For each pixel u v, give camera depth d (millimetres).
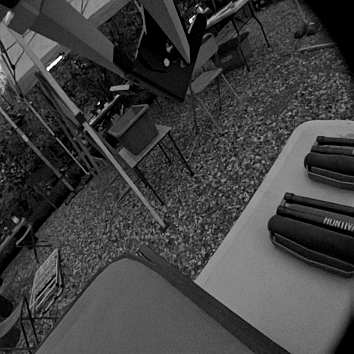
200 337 84
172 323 95
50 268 2558
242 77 2673
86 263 2237
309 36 2182
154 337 96
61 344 138
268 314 258
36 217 4472
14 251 4360
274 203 358
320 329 206
